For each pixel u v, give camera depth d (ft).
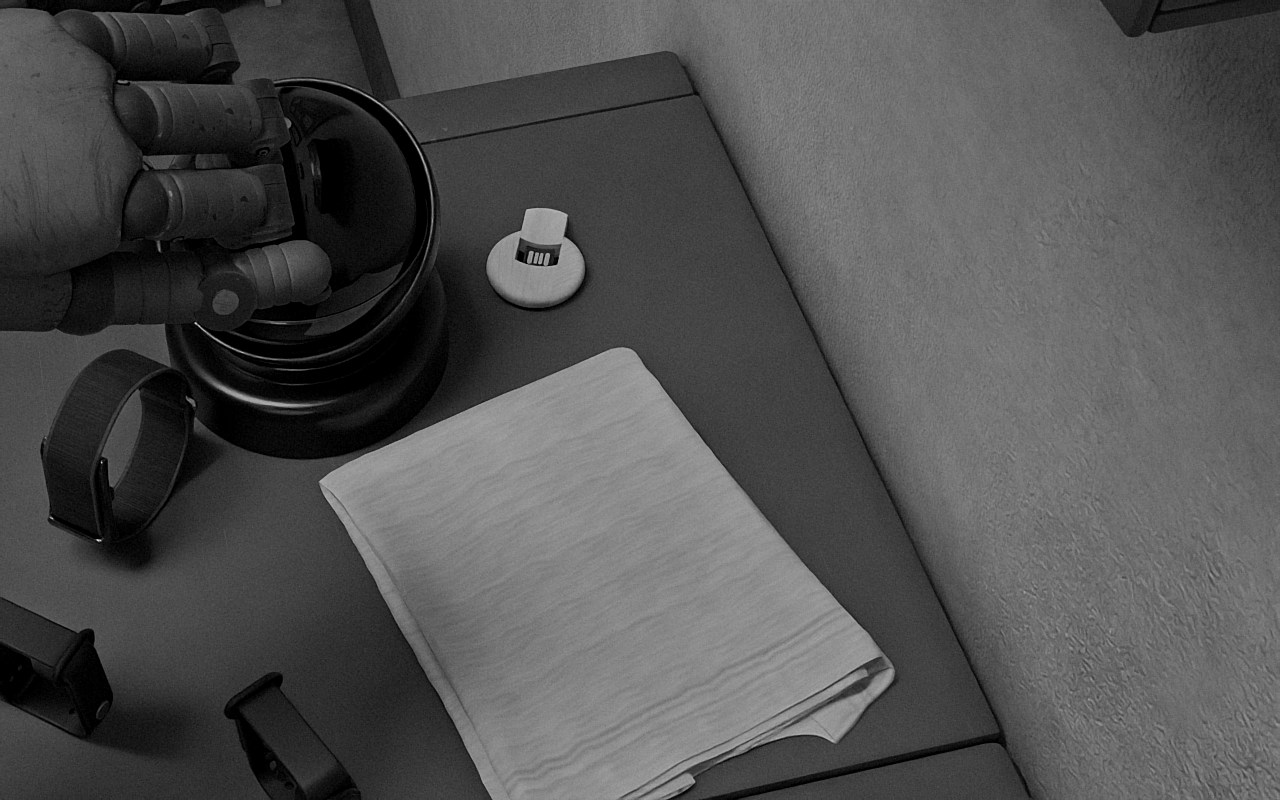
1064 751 1.822
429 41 5.059
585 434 2.159
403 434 2.219
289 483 2.181
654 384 2.183
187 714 1.993
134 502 2.166
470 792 1.922
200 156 1.579
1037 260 1.665
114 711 1.999
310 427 2.148
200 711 1.995
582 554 2.063
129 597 2.090
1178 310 1.440
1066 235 1.600
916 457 2.059
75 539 2.143
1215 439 1.424
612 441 2.156
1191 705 1.547
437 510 2.113
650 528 2.078
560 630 2.000
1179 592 1.529
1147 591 1.584
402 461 2.149
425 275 2.068
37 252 1.273
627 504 2.099
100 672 1.892
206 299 1.384
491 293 2.355
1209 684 1.510
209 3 6.698
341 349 2.067
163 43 1.368
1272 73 1.257
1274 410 1.336
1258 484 1.377
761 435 2.196
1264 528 1.381
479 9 4.201
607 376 2.198
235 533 2.139
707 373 2.259
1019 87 1.632
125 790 1.940
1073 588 1.727
